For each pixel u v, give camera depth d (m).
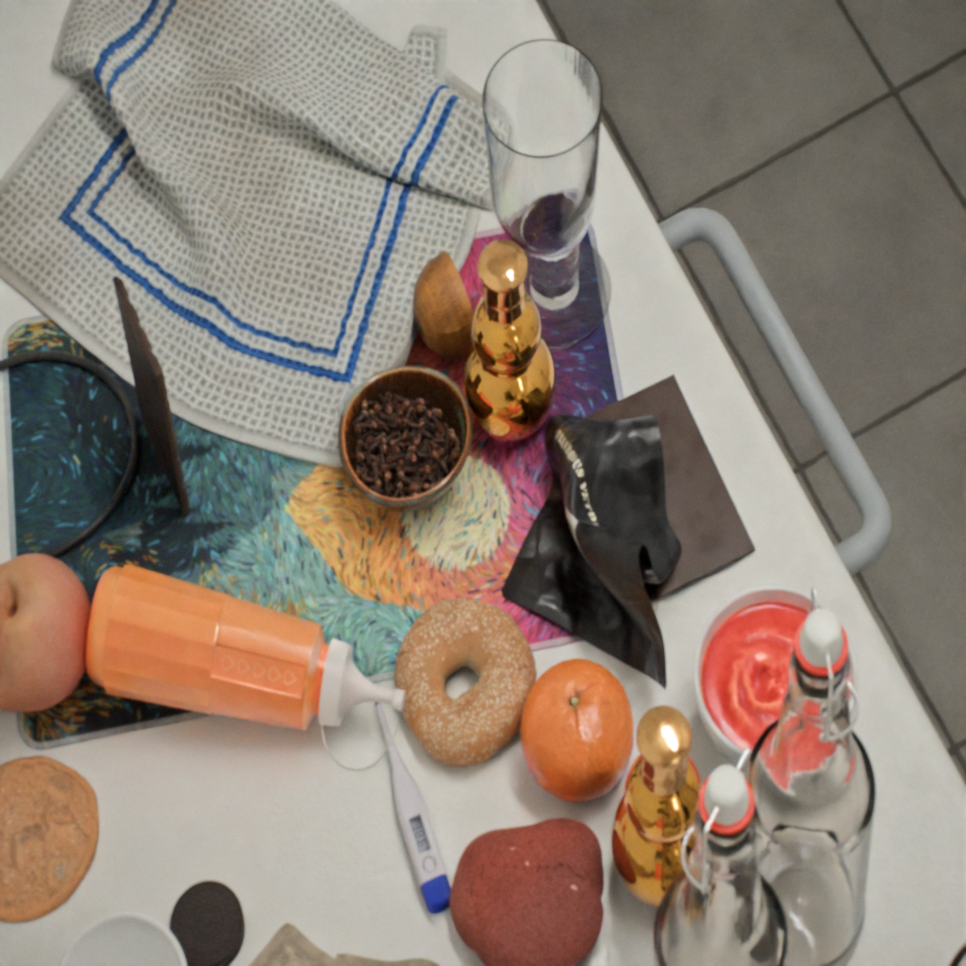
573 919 1.540
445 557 1.686
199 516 1.710
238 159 1.843
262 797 1.615
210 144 1.851
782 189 2.923
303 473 1.721
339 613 1.671
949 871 1.568
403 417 1.713
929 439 2.762
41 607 1.592
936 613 2.665
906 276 2.859
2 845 1.606
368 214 1.815
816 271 2.869
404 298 1.779
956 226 2.886
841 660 1.359
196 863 1.597
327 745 1.629
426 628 1.629
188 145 1.851
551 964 1.537
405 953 1.562
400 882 1.583
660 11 3.051
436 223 1.808
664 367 1.746
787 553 1.675
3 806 1.618
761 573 1.669
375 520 1.701
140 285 1.796
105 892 1.591
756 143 2.955
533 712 1.579
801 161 2.940
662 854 1.525
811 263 2.874
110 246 1.814
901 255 2.873
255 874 1.591
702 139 2.962
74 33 1.886
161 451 1.707
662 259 1.787
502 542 1.689
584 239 1.797
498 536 1.691
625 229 1.800
